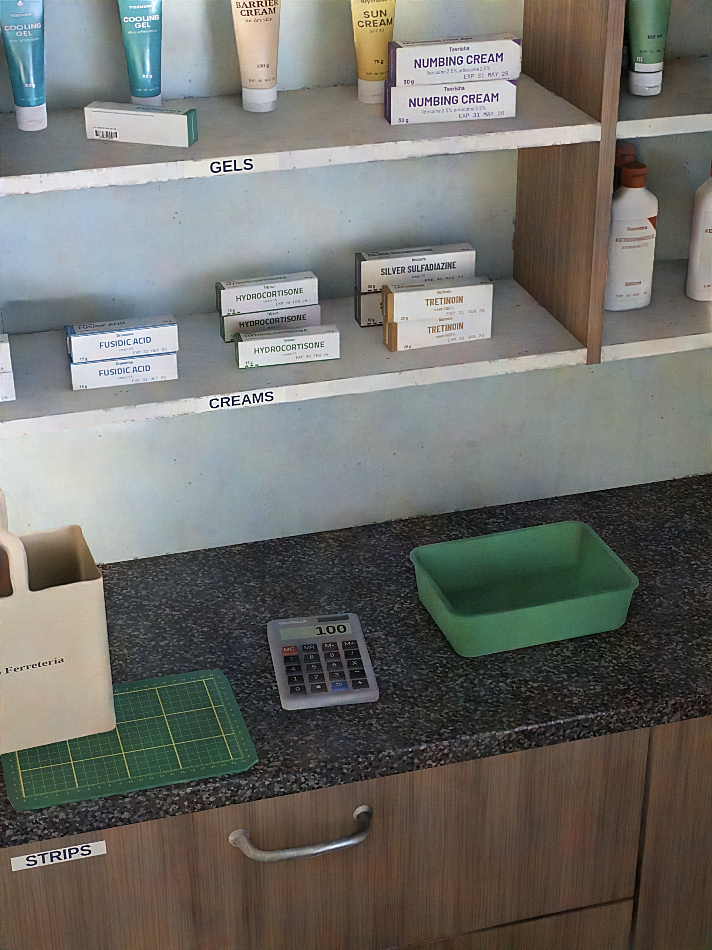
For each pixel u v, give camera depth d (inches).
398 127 63.51
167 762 62.90
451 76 63.41
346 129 63.31
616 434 81.05
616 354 68.83
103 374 64.92
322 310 72.15
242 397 64.82
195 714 65.62
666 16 66.37
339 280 73.12
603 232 66.05
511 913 70.47
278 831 64.81
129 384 65.40
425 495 79.52
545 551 74.68
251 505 77.05
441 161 71.93
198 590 74.13
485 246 74.39
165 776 62.15
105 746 63.81
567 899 71.04
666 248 77.08
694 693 66.86
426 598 71.70
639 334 69.54
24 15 61.85
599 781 68.44
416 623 71.61
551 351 68.02
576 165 66.69
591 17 63.35
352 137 62.35
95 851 62.70
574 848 69.78
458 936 70.25
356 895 67.50
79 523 74.95
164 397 64.30
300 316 69.42
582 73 64.88
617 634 70.73
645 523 79.27
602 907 71.87
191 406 64.41
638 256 70.77
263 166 60.79
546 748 66.79
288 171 70.17
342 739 64.30
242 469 76.05
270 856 63.17
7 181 58.41
